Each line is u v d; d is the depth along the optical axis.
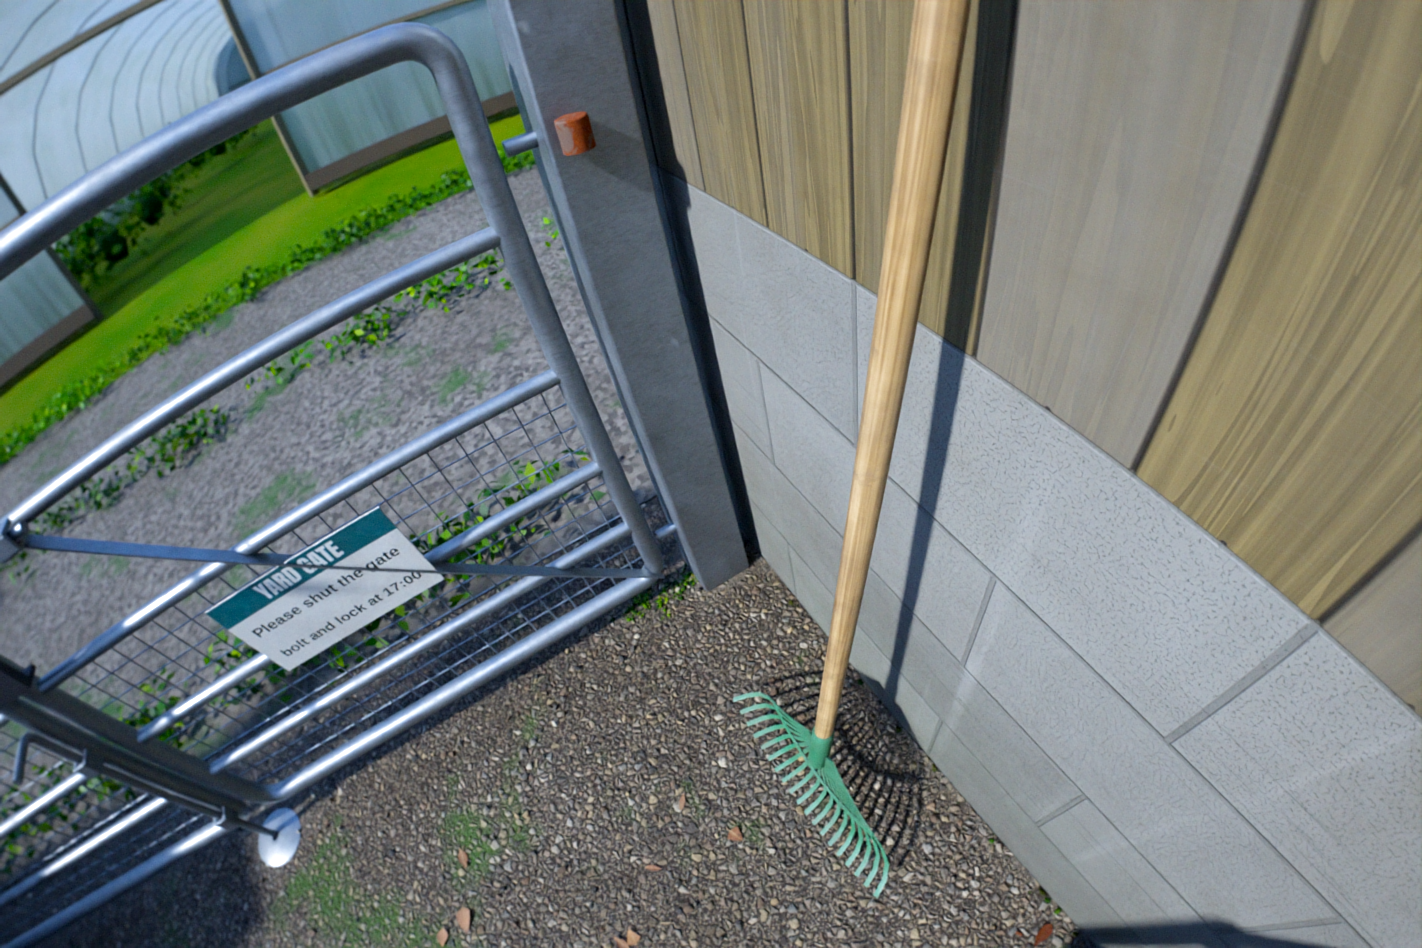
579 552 1.113
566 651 1.274
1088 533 0.430
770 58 0.449
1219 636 0.357
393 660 0.971
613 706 1.194
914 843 0.990
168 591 0.618
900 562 0.757
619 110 0.619
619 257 0.745
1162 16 0.203
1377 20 0.136
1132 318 0.310
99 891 0.737
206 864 0.910
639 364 0.874
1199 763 0.427
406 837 1.001
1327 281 0.206
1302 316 0.224
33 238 0.315
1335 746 0.298
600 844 1.009
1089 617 0.476
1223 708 0.379
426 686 1.228
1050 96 0.275
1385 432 0.211
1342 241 0.192
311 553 0.732
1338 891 0.329
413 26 0.462
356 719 1.171
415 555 0.856
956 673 0.779
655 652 1.273
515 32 0.497
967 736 0.862
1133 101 0.240
